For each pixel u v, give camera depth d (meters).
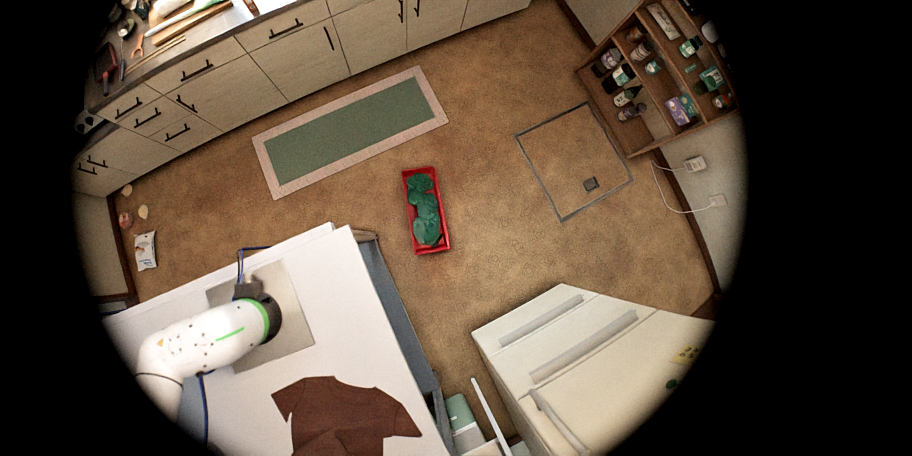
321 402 0.789
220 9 1.128
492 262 1.723
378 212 1.776
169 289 1.669
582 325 1.101
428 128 1.875
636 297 1.680
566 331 1.121
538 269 1.716
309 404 0.787
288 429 0.772
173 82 1.222
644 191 1.812
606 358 0.839
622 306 1.073
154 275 1.684
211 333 0.585
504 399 1.353
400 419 0.780
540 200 1.797
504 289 1.693
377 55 1.779
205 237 1.737
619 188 1.814
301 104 1.911
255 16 1.128
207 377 0.796
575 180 1.824
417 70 1.955
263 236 1.743
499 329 1.450
